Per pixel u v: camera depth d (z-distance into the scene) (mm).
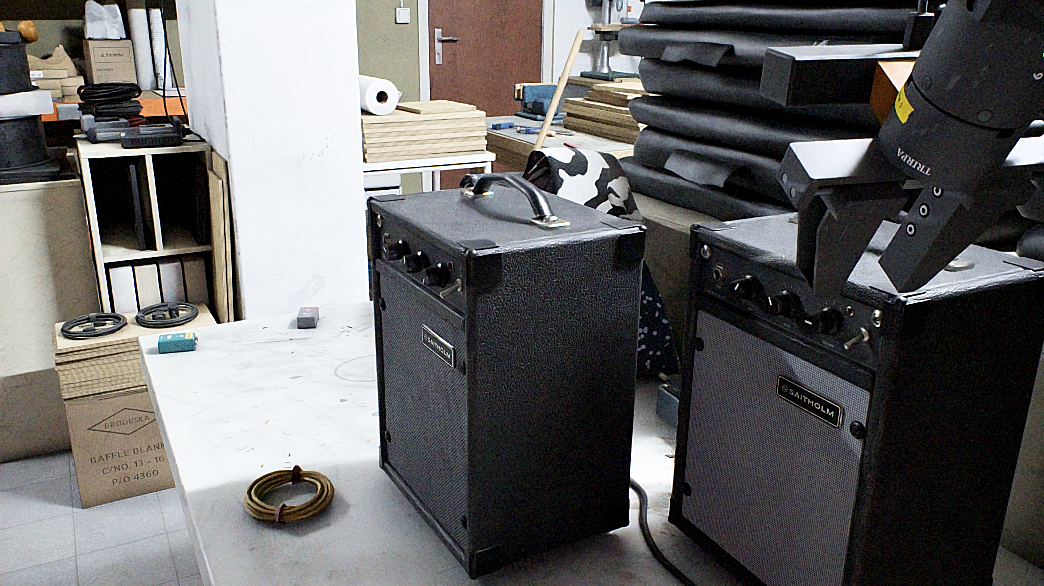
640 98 1279
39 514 2185
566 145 2784
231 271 2255
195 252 2455
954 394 558
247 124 2149
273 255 2275
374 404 1002
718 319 665
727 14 1096
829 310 558
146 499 2255
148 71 4355
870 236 446
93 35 4345
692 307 688
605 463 716
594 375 683
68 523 2149
